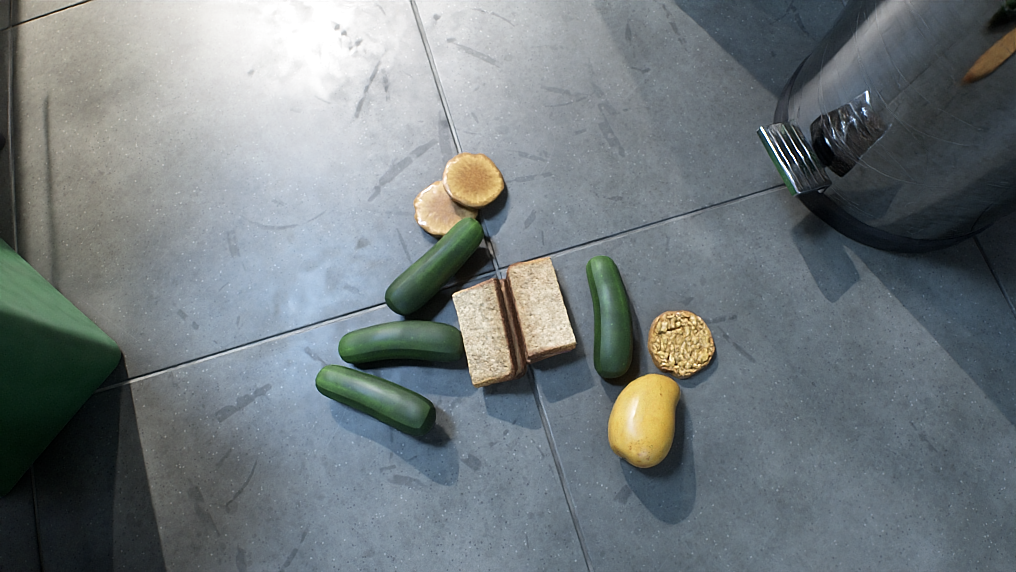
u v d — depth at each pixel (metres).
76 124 0.782
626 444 0.601
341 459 0.658
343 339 0.660
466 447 0.660
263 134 0.773
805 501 0.639
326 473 0.654
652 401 0.616
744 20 0.812
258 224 0.738
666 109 0.774
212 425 0.670
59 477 0.656
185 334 0.700
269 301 0.710
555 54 0.800
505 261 0.720
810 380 0.675
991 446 0.651
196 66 0.804
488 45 0.806
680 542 0.630
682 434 0.661
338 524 0.640
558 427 0.665
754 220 0.730
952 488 0.640
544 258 0.686
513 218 0.735
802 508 0.637
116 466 0.659
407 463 0.656
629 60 0.796
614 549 0.629
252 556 0.632
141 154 0.768
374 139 0.768
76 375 0.634
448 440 0.662
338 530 0.638
